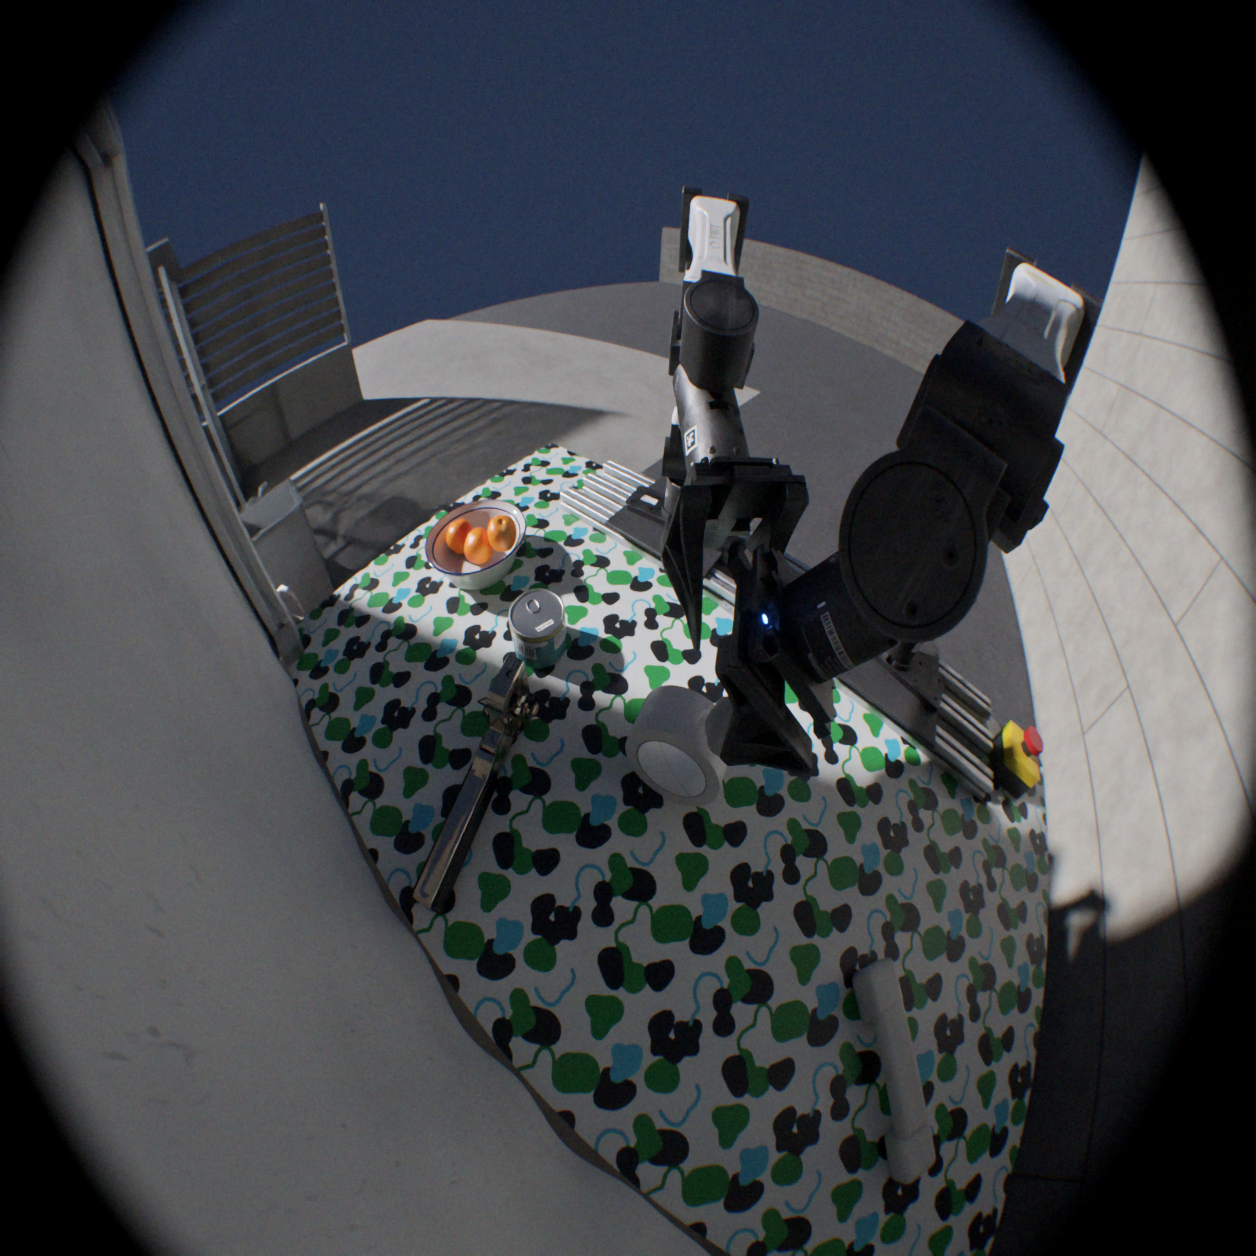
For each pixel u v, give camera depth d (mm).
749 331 220
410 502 2197
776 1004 285
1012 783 370
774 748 233
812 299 8296
